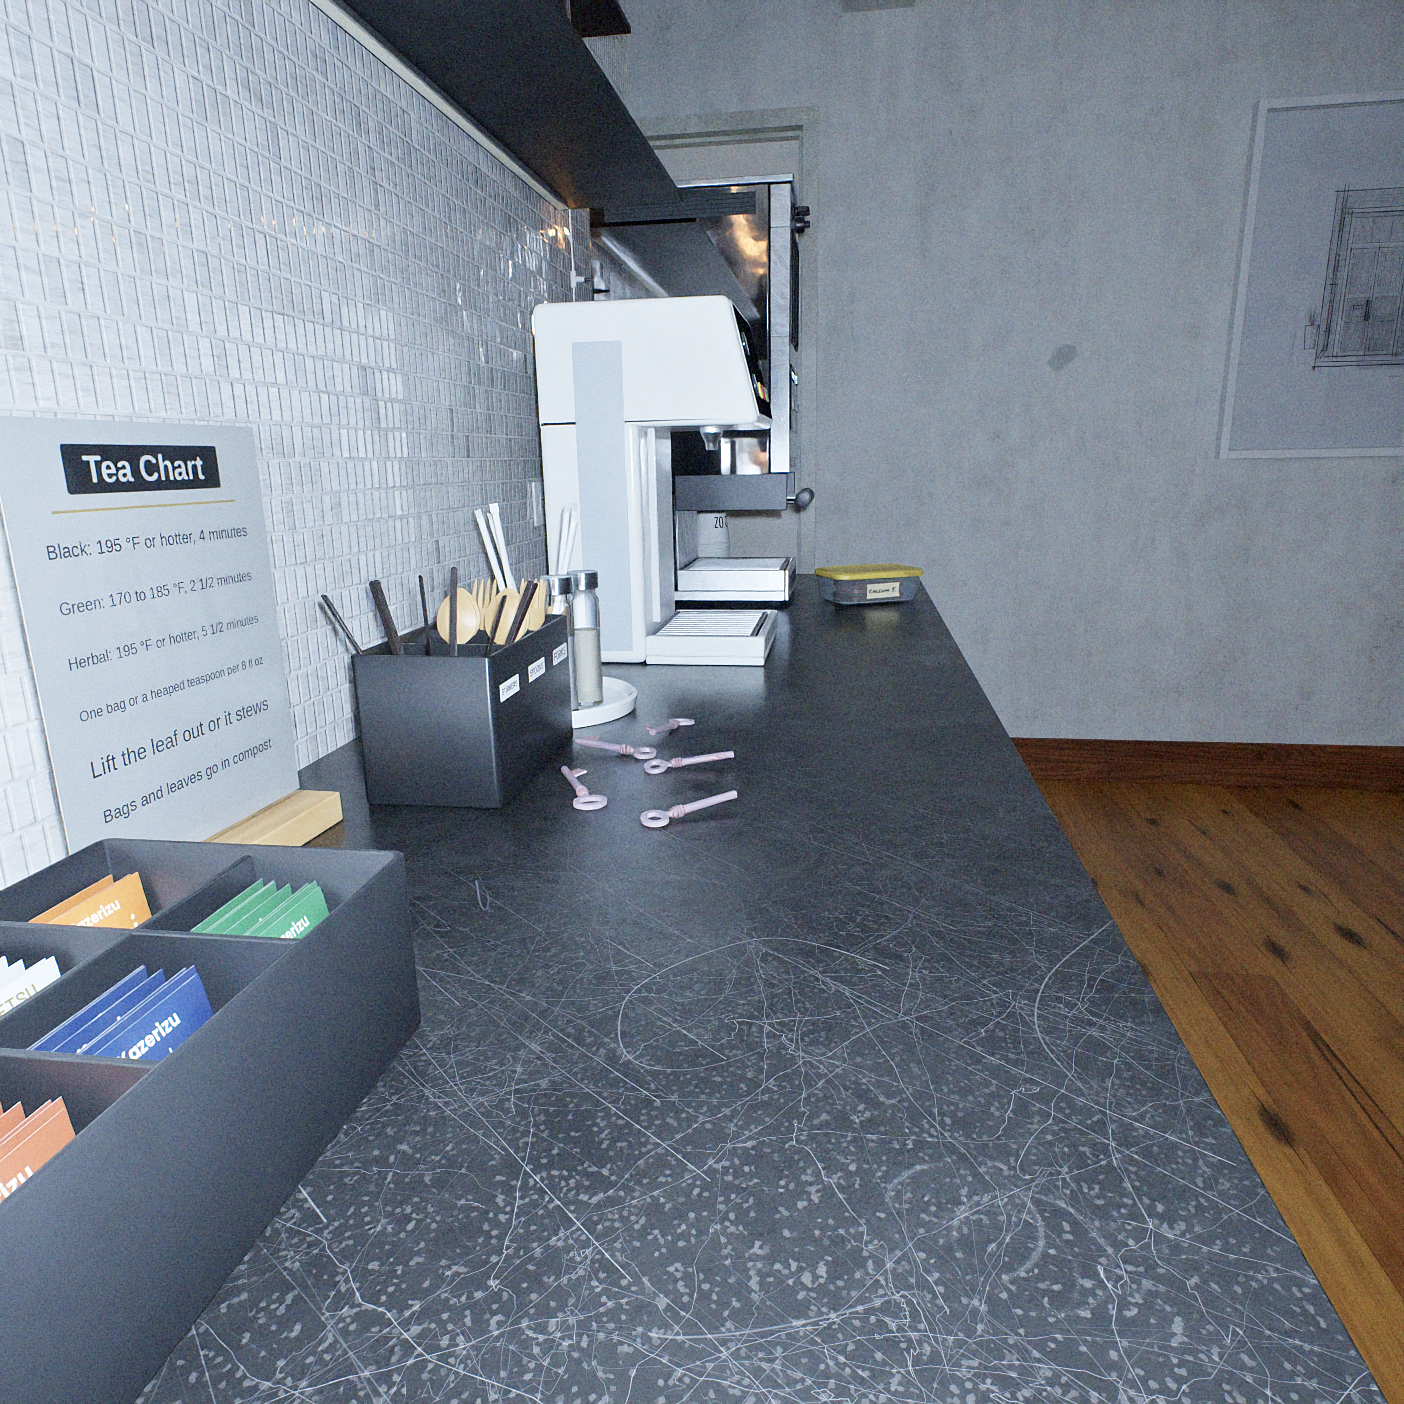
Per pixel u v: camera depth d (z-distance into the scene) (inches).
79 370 25.01
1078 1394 11.34
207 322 29.93
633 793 32.15
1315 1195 59.56
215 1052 12.75
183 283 28.83
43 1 23.69
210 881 17.48
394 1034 17.87
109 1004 14.56
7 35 22.70
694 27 119.79
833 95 119.37
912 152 119.64
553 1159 15.33
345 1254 13.56
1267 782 131.61
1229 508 124.37
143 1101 11.44
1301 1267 13.03
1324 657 127.17
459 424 49.34
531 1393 11.48
